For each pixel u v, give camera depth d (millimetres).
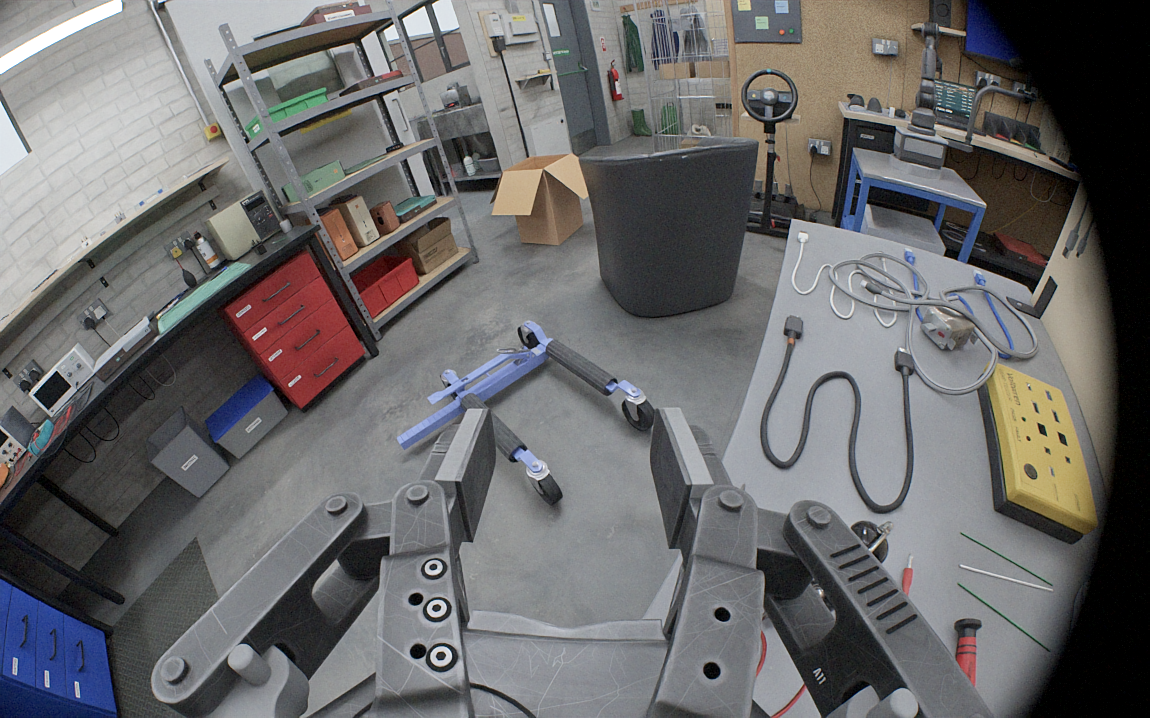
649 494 1025
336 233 1754
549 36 2998
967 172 974
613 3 3224
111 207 1208
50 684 594
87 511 1397
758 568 62
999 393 169
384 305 2088
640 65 3612
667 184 1074
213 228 1444
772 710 149
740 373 1214
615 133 4107
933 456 200
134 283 1413
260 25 1282
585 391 1378
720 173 1019
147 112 1152
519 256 2330
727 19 1434
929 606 138
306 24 1256
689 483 75
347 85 1770
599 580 899
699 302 1472
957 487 174
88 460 1416
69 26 538
